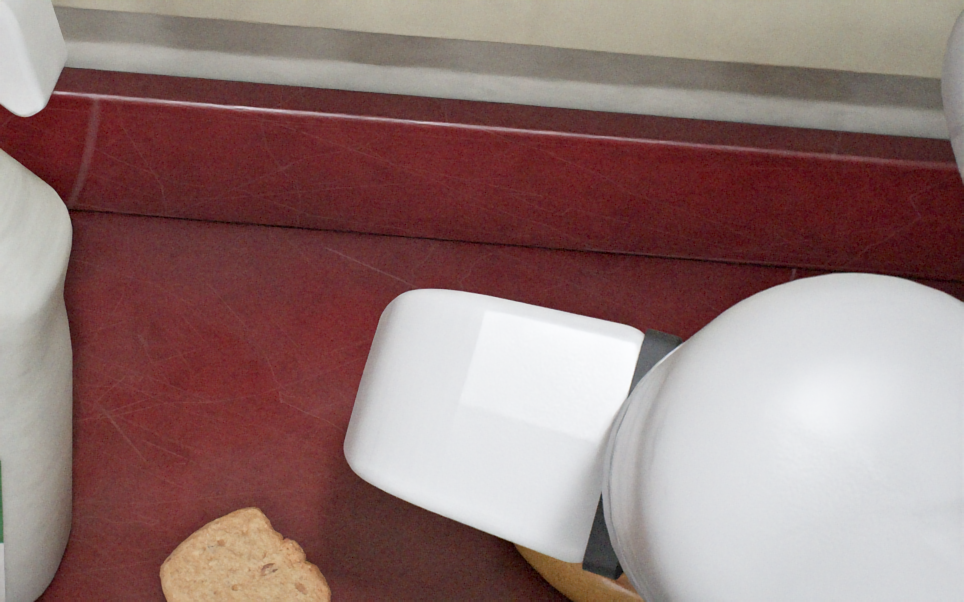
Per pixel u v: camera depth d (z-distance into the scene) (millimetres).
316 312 777
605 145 769
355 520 712
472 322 512
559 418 506
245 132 773
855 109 774
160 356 757
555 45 731
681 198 786
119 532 701
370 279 791
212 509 711
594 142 769
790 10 716
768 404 356
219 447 730
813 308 361
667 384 370
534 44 731
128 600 683
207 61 772
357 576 696
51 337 614
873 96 769
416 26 728
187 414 739
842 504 352
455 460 507
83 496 711
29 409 612
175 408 741
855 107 773
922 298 362
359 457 521
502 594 695
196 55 770
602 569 498
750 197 784
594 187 784
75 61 774
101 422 734
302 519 710
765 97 772
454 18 724
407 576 697
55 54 547
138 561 694
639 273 803
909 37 721
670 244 802
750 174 776
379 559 701
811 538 351
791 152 769
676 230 797
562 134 768
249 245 799
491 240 805
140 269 786
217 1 724
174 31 763
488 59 765
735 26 721
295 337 768
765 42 726
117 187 795
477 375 509
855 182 777
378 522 712
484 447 506
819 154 770
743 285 802
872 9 714
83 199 800
